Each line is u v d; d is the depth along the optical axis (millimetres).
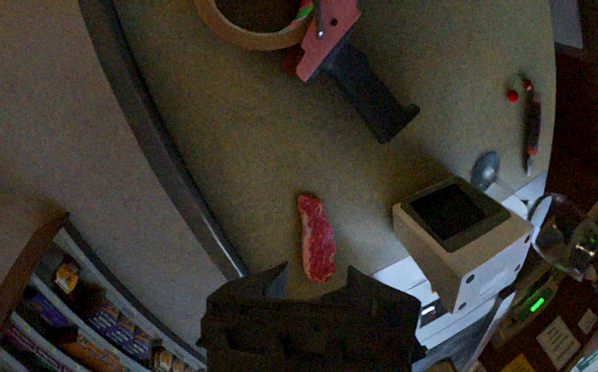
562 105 984
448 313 542
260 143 271
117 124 1017
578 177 874
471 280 206
